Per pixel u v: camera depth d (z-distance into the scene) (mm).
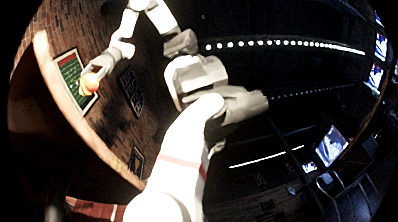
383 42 1624
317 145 7716
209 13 3837
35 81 111
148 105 3810
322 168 7189
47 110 153
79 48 1221
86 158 252
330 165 6349
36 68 100
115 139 1935
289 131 6915
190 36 570
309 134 7970
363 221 290
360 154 3215
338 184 3812
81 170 286
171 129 362
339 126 5678
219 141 472
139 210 184
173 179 278
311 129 7715
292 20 4118
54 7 519
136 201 206
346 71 5326
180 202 223
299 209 5846
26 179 279
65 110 171
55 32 717
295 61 5358
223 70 579
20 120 131
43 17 412
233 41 4568
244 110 440
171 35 584
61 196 206
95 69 447
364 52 3491
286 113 7497
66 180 255
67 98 178
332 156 6223
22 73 83
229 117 423
